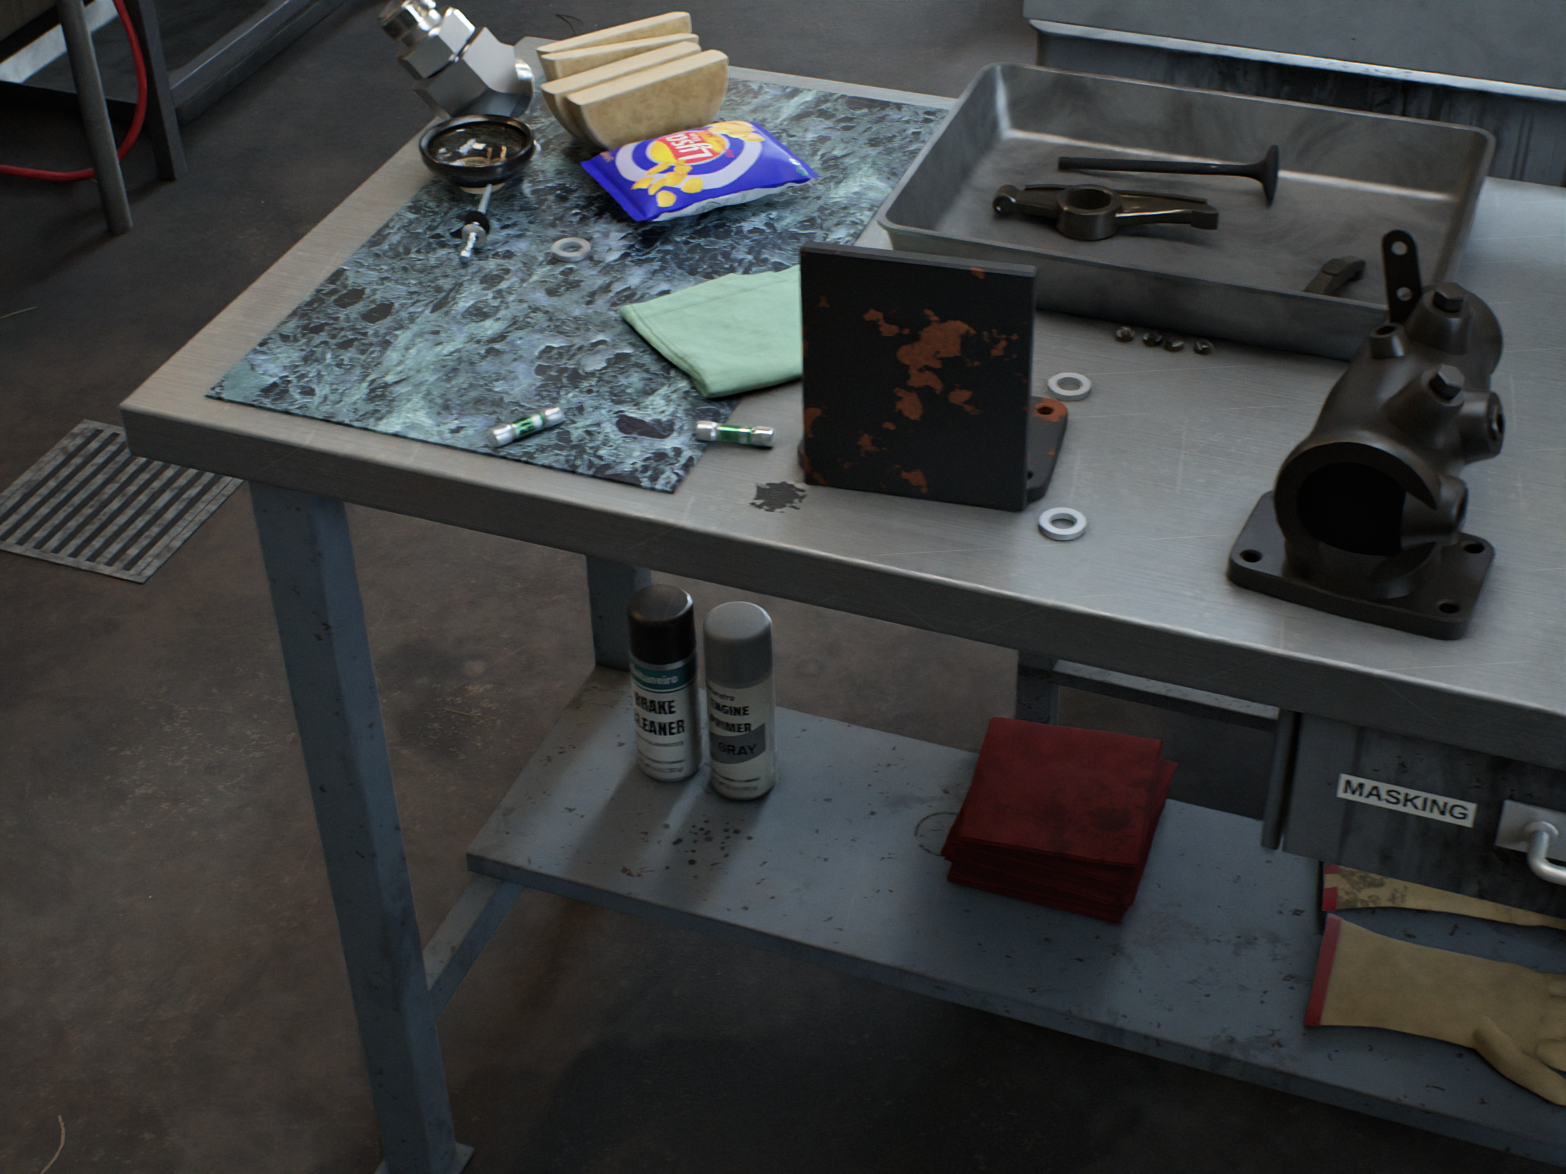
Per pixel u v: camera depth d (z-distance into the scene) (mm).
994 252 1686
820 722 2354
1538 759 1367
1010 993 2056
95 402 3316
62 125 4032
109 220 3702
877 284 1435
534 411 1618
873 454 1514
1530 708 1348
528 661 2824
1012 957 2090
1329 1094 1972
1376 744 1443
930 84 4074
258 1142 2246
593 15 4346
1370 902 2123
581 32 4286
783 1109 2262
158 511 3094
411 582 2957
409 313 1729
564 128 1904
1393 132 1822
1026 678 2507
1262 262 1756
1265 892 2147
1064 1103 2259
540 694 2773
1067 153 1907
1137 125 1895
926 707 2736
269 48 4200
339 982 2411
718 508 1524
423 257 1796
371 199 1880
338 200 3786
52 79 4176
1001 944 2103
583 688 2407
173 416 1631
